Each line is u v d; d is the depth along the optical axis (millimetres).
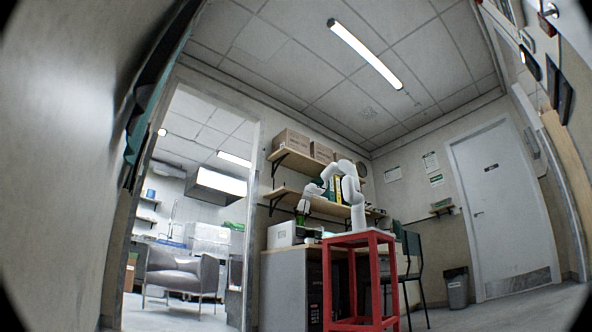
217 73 2356
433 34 1945
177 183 4657
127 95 481
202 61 2314
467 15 1679
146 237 3295
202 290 2079
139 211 3905
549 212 1574
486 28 1600
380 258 2107
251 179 2278
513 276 1710
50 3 69
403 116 3098
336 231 2695
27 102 88
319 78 2571
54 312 180
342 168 1788
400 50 2170
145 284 2012
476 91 2544
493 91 2454
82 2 103
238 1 1754
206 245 3865
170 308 2335
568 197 1196
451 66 2262
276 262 1751
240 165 4380
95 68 198
